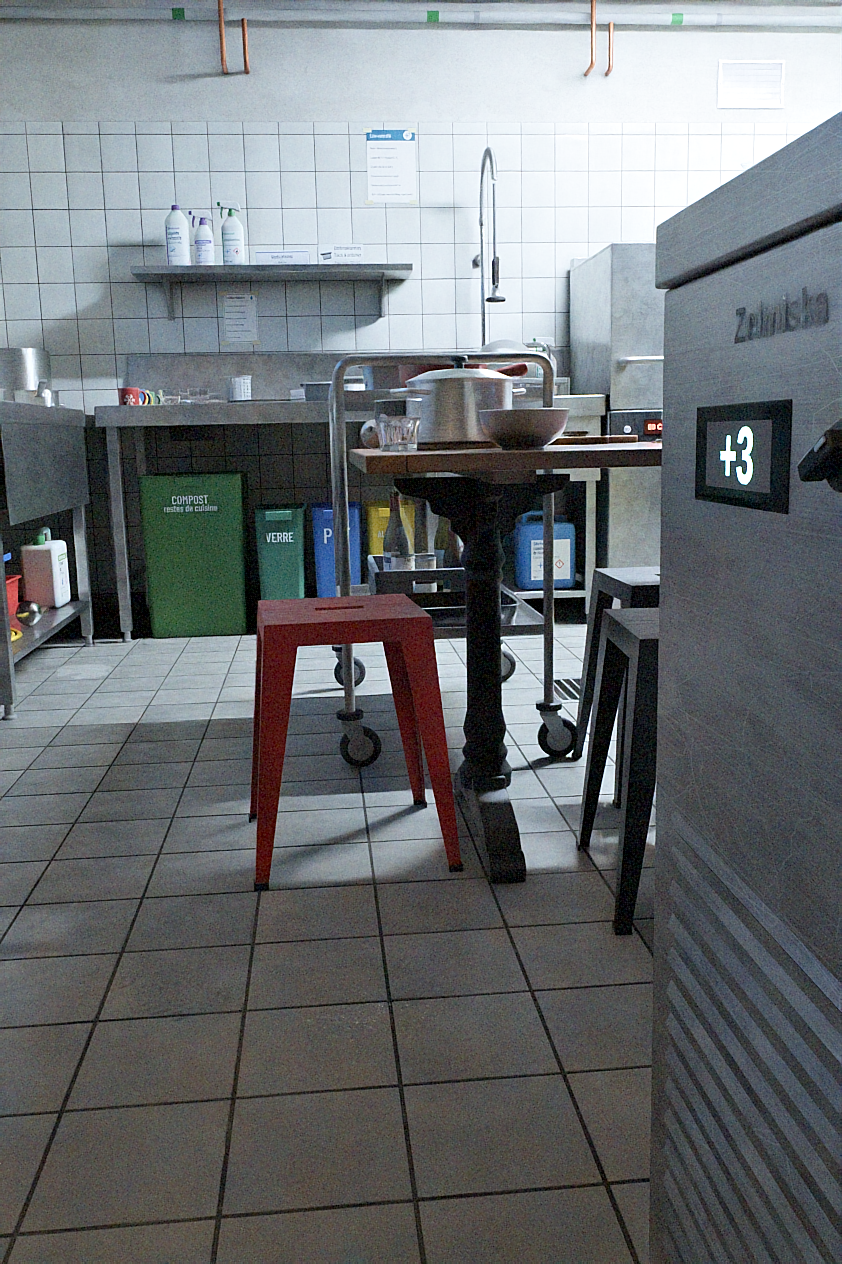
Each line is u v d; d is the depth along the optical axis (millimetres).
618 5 4651
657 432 4194
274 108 4594
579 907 1778
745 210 542
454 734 2821
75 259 4622
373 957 1625
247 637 4271
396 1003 1492
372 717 3012
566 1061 1345
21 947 1684
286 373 4775
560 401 4178
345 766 2569
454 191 4719
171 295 4683
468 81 4648
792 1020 539
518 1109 1252
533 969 1577
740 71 4744
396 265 4502
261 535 4225
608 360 4174
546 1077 1312
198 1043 1404
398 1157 1173
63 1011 1492
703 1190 676
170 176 4600
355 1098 1280
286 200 4660
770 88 4770
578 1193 1111
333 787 2418
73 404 4726
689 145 4778
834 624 478
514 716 2986
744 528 575
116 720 3045
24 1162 1180
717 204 578
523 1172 1145
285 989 1537
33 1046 1407
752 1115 592
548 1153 1174
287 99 4593
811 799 507
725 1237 638
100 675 3638
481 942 1665
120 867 1991
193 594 4274
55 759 2683
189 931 1725
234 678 3544
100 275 4643
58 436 3616
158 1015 1476
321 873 1942
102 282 4651
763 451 543
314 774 2514
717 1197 658
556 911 1766
